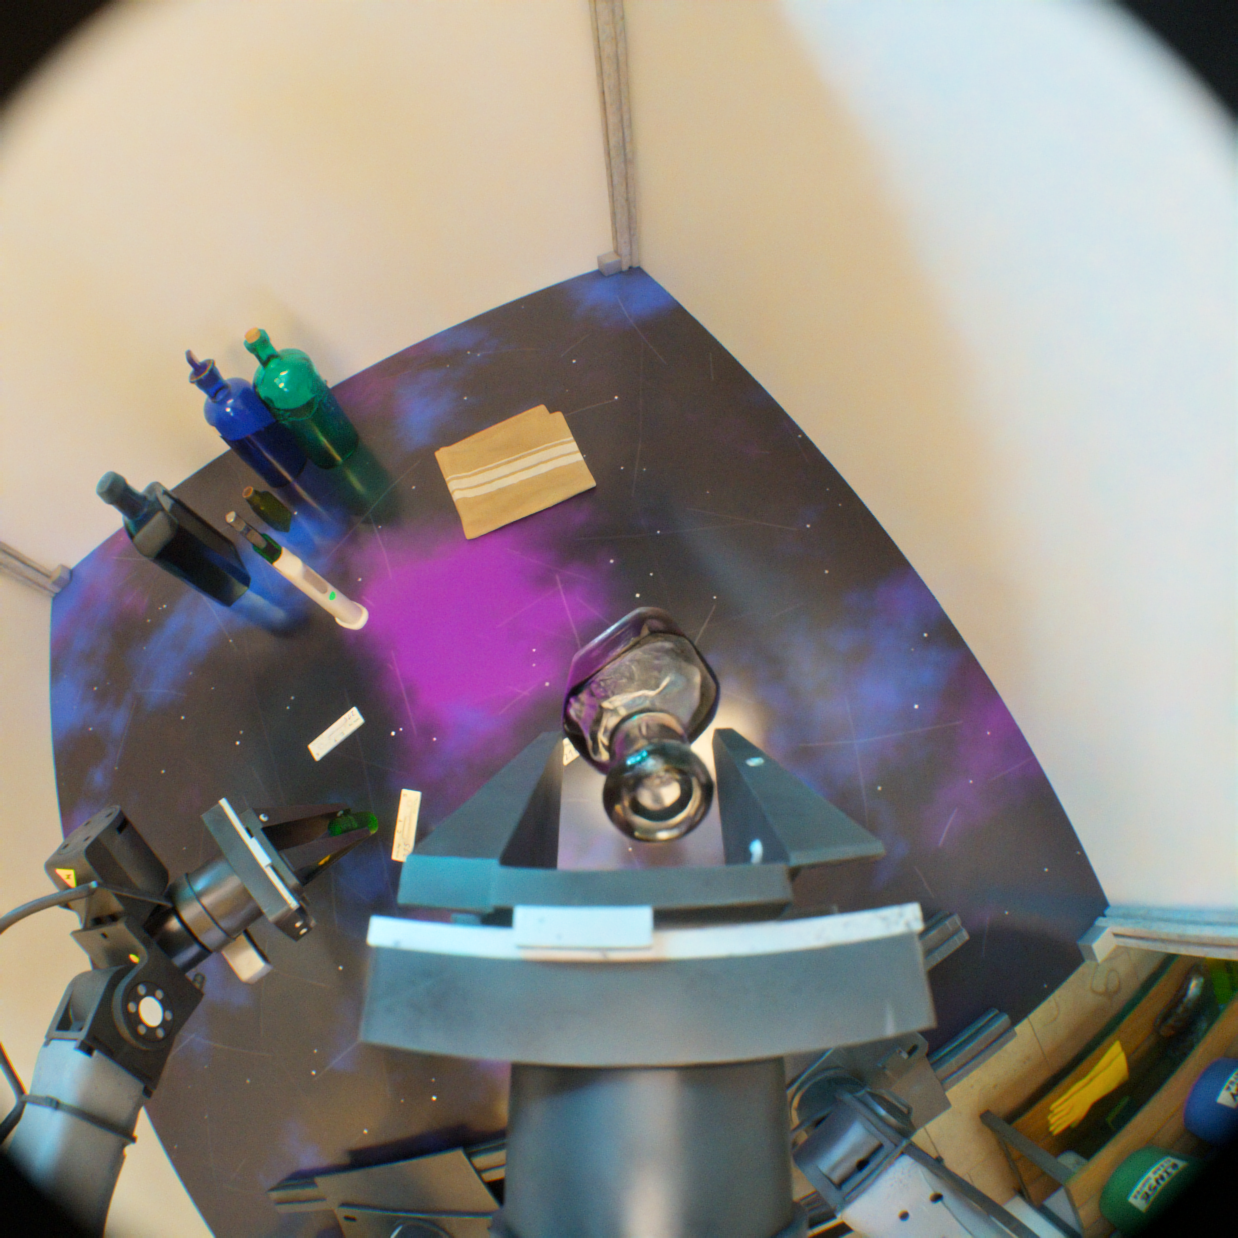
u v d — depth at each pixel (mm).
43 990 337
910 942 78
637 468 613
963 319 325
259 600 593
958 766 467
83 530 625
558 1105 70
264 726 535
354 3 287
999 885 420
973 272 292
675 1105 66
